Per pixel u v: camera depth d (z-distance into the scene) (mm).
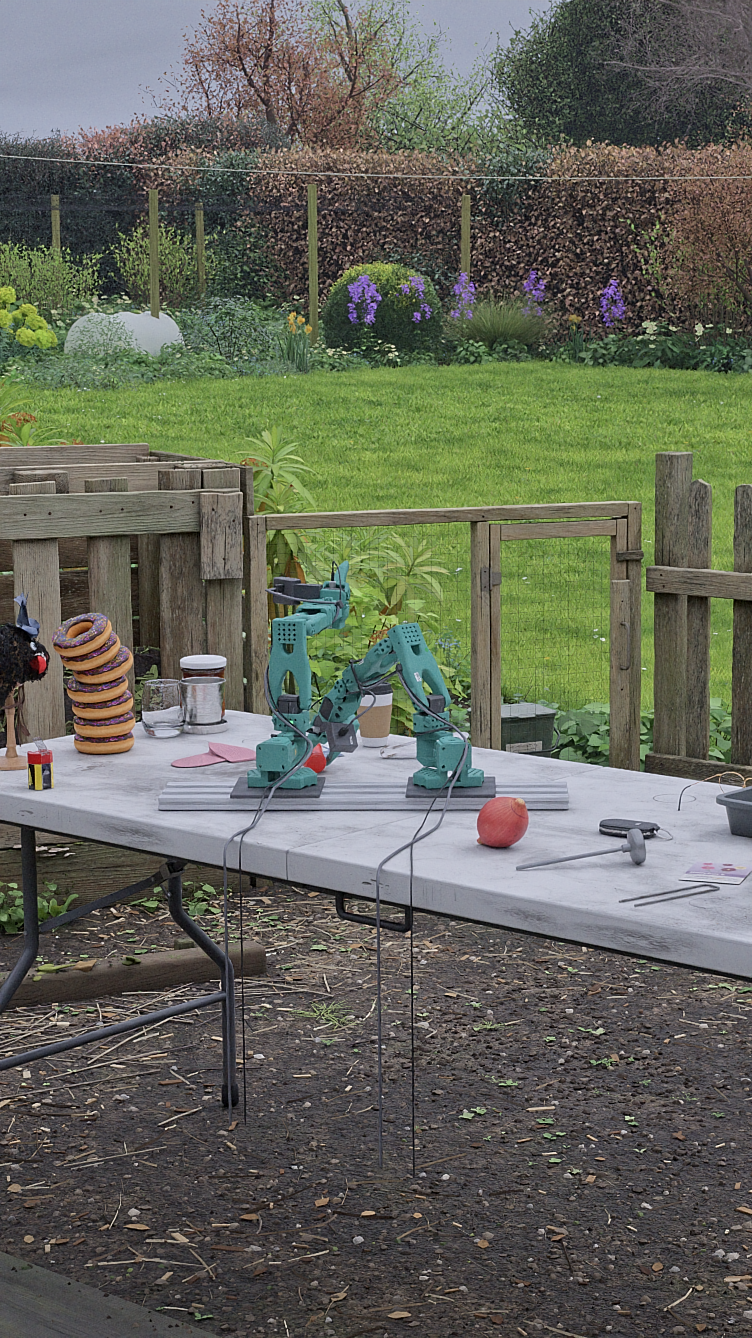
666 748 6646
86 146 31653
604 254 26305
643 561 12089
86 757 4139
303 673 3777
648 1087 4683
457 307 25799
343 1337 3585
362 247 28911
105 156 30975
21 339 22926
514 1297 3721
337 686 3908
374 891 3351
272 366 23045
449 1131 4450
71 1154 4355
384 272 25099
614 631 6532
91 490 5922
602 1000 5245
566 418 19298
